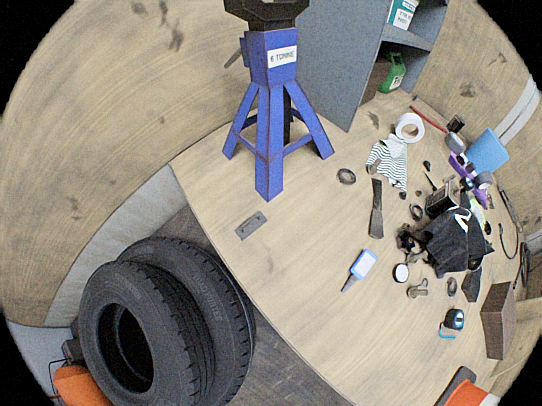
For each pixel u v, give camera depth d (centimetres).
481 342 16.5
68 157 19.3
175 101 34.1
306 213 37.8
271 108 26.6
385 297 29.3
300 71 43.0
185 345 22.9
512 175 28.7
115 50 13.3
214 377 28.6
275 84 24.1
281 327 28.8
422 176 40.8
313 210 38.0
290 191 40.2
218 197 40.6
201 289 38.0
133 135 31.9
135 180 41.6
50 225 20.8
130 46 15.1
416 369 20.6
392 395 18.8
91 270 44.8
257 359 45.3
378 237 33.7
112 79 17.8
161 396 15.9
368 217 36.7
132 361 29.4
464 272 28.1
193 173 44.1
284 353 46.0
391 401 18.0
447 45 25.9
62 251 27.8
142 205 50.8
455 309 23.0
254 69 22.5
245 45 20.2
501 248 27.3
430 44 28.8
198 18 19.3
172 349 21.2
